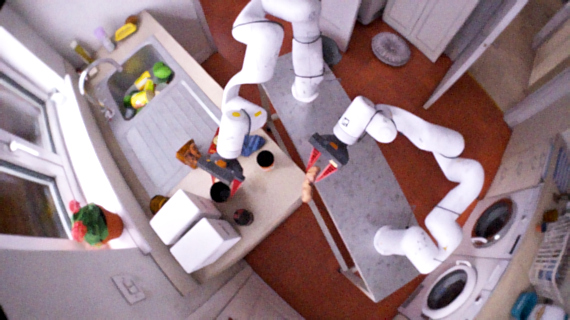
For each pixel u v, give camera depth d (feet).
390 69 7.106
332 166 2.689
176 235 2.229
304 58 2.464
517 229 3.469
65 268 1.094
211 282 3.308
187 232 2.451
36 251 0.907
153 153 3.345
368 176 3.484
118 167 3.276
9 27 1.441
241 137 2.394
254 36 1.932
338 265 5.723
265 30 1.886
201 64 7.147
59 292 0.888
